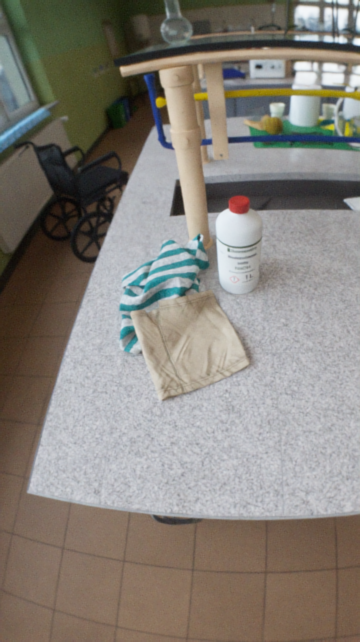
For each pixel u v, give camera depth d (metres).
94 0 3.340
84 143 3.651
